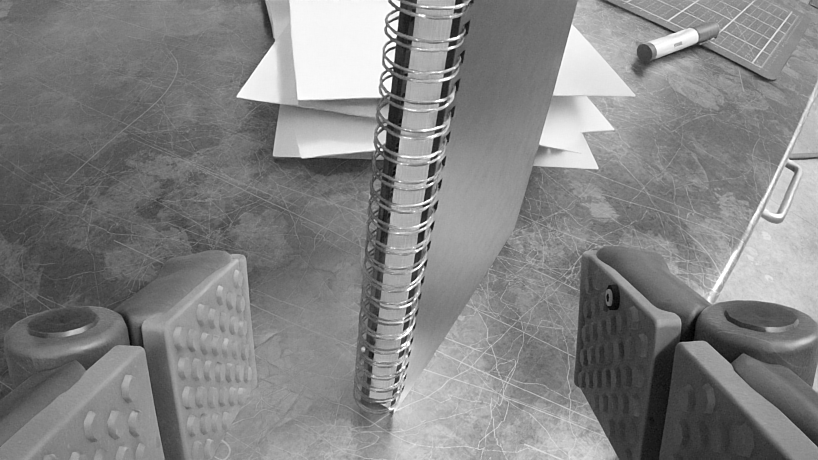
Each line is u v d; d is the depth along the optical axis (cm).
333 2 45.3
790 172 207.6
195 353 8.3
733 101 52.1
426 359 28.5
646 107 48.8
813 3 203.3
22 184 34.8
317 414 26.7
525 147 29.4
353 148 38.2
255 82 39.7
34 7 52.0
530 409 28.0
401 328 23.3
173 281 8.8
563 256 35.4
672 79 53.2
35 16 50.7
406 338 23.3
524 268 34.4
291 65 41.6
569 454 26.4
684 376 6.4
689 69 55.3
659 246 36.9
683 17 64.4
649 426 7.6
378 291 22.8
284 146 39.8
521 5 19.2
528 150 30.4
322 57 39.3
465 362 29.5
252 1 55.0
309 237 34.3
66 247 31.7
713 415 5.6
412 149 18.2
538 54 24.1
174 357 7.6
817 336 6.3
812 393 5.4
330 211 36.0
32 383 5.9
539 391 28.7
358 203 36.8
